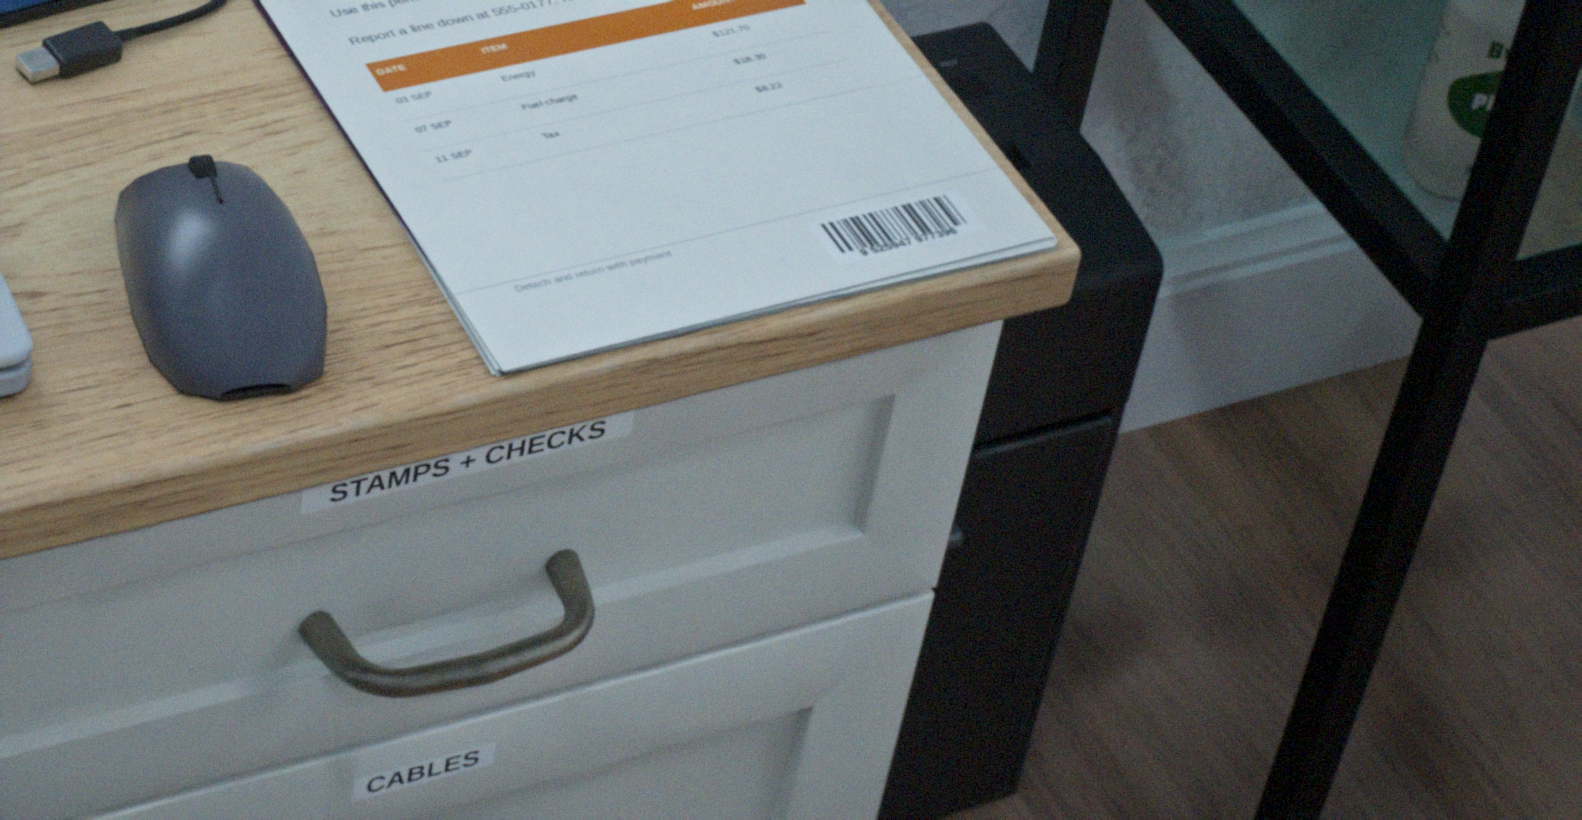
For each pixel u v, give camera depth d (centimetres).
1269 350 251.7
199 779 144.5
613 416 141.9
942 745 218.4
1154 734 230.6
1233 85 207.4
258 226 135.4
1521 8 192.6
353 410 134.1
